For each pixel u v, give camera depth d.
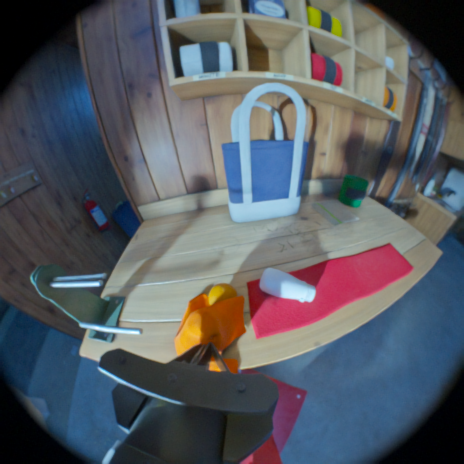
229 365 0.153
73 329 0.611
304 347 0.158
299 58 0.175
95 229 1.145
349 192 0.431
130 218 1.776
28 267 0.389
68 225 0.801
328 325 0.175
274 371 0.629
